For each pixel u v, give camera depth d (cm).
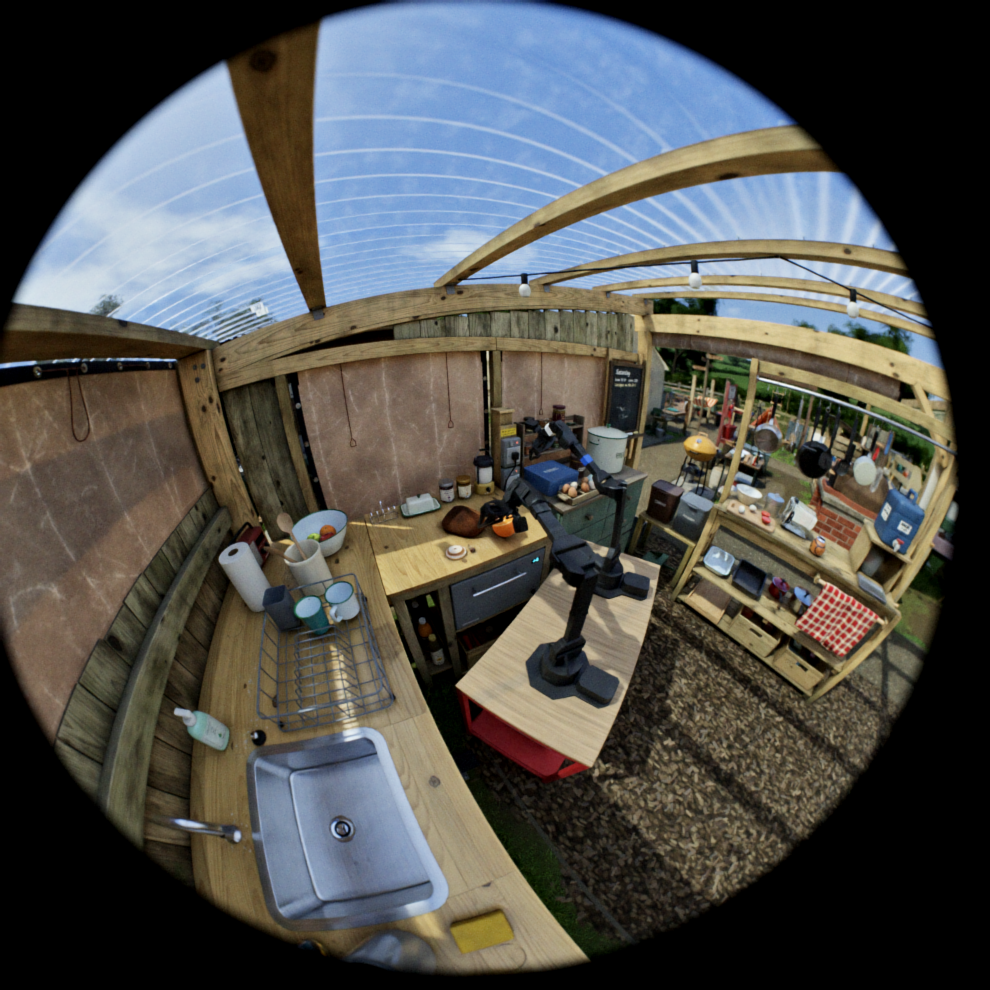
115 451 33.0
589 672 62.6
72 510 17.7
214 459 81.2
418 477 139.9
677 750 68.2
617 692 58.6
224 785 20.4
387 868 18.5
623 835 40.5
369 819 29.1
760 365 87.7
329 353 93.4
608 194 28.8
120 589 27.8
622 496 84.4
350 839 23.5
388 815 30.7
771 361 93.0
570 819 54.2
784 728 45.5
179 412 66.4
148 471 47.1
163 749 16.8
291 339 83.8
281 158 11.7
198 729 24.5
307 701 46.0
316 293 66.0
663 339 162.2
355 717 44.4
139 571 36.3
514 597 114.7
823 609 52.2
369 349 100.2
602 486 86.8
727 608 129.2
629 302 151.4
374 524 119.1
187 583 50.6
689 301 1471.7
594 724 51.5
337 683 52.0
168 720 23.2
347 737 39.5
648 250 63.6
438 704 115.5
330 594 70.4
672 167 16.2
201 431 74.7
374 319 95.8
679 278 91.7
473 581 97.6
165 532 51.7
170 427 60.3
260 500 103.4
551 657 64.8
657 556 203.4
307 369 93.3
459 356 124.0
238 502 92.2
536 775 76.8
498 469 147.4
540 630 84.5
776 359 88.8
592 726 51.1
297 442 101.0
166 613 37.4
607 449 150.3
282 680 49.7
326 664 56.6
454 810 27.1
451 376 126.5
